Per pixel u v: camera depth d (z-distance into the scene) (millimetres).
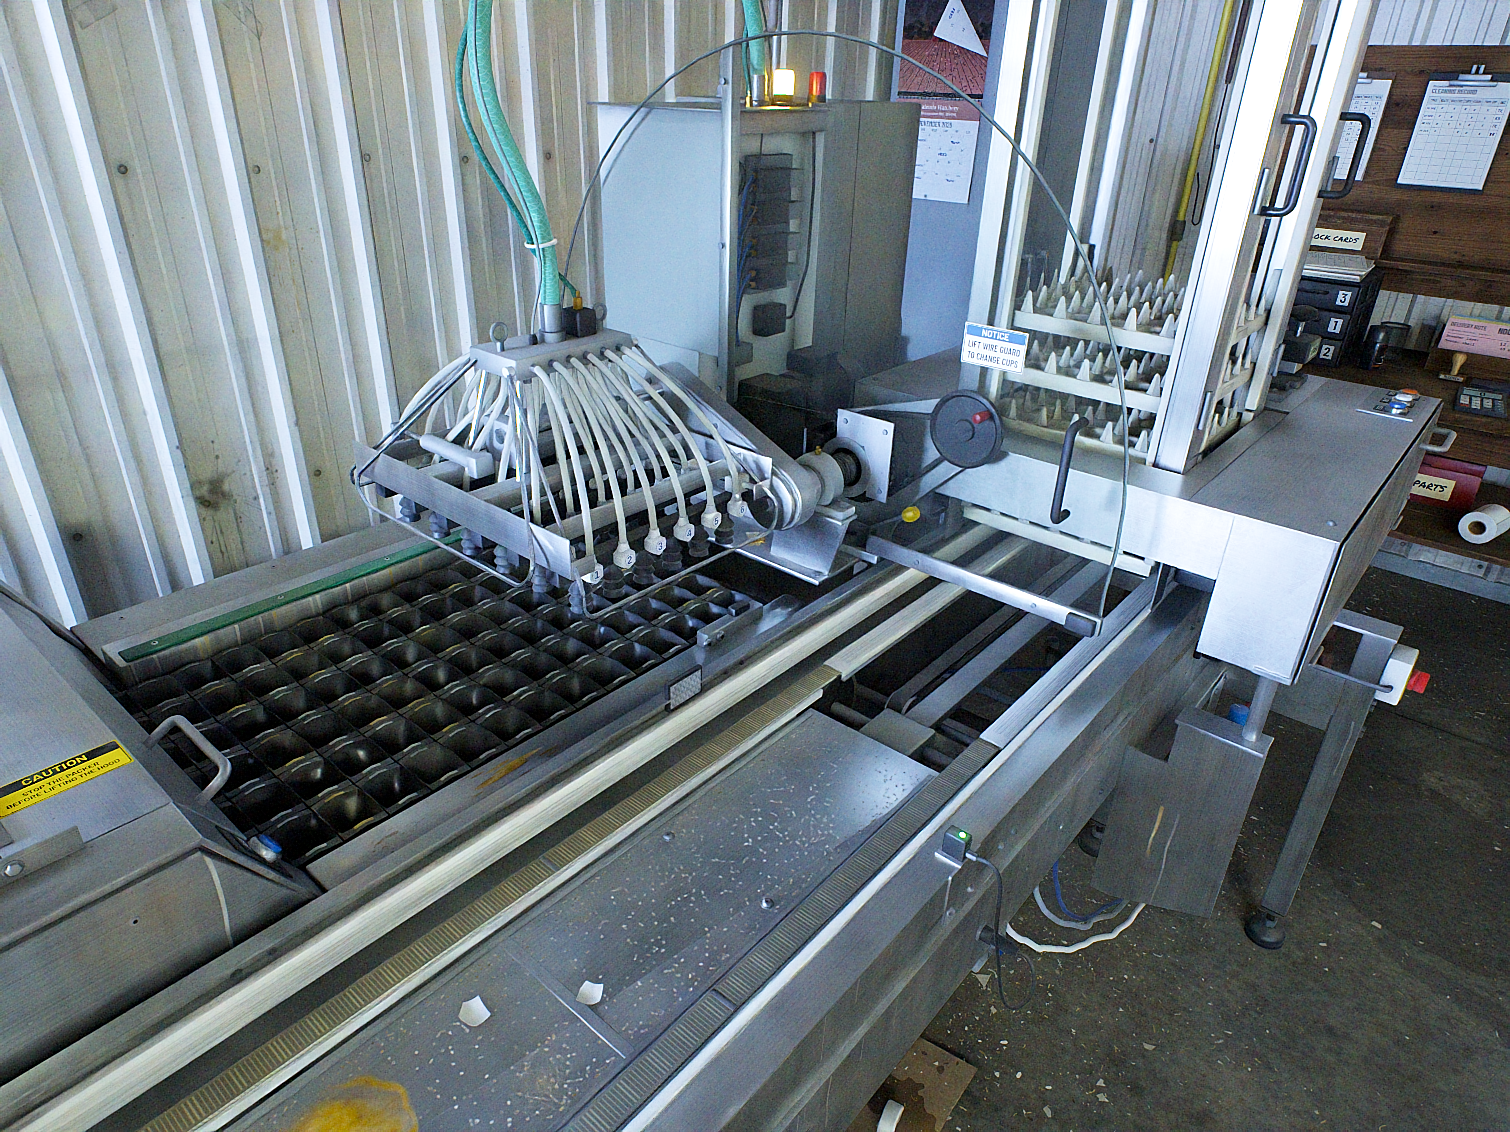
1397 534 2647
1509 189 2771
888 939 846
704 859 1003
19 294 1559
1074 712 1159
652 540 1129
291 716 1153
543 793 999
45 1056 712
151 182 1650
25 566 1693
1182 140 3311
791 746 1176
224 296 1798
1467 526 2592
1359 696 1585
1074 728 1130
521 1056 797
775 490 1249
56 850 721
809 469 1302
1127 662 1262
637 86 2375
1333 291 2731
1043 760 1075
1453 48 2748
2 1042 684
